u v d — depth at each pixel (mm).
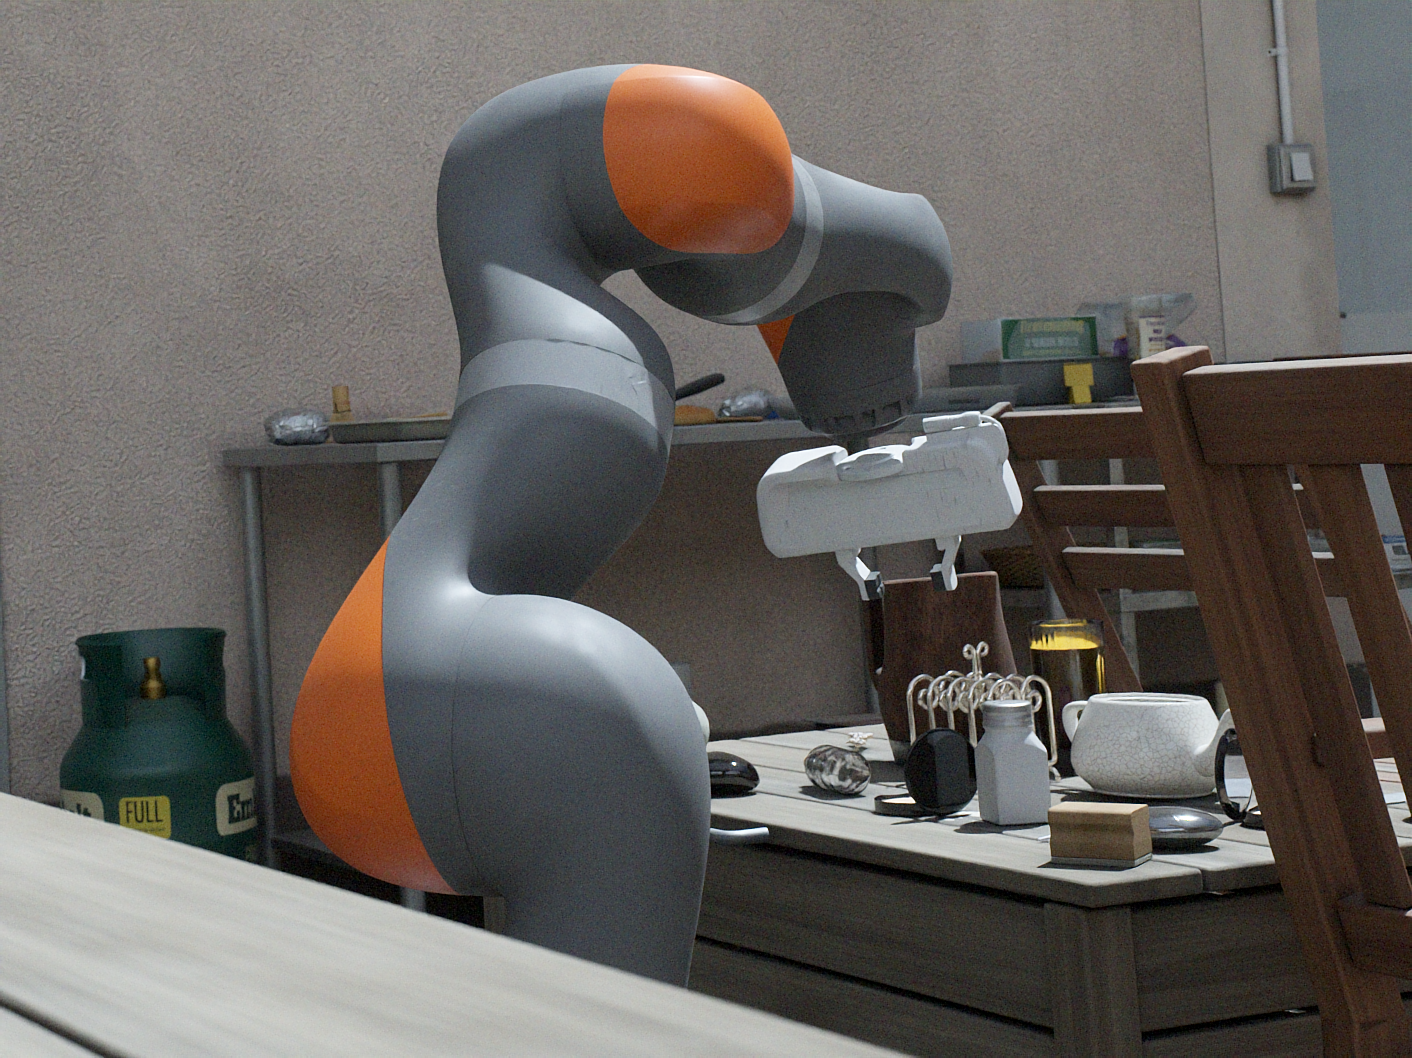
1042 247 5663
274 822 4802
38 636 4743
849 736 2940
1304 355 5909
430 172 5115
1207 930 2132
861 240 2101
